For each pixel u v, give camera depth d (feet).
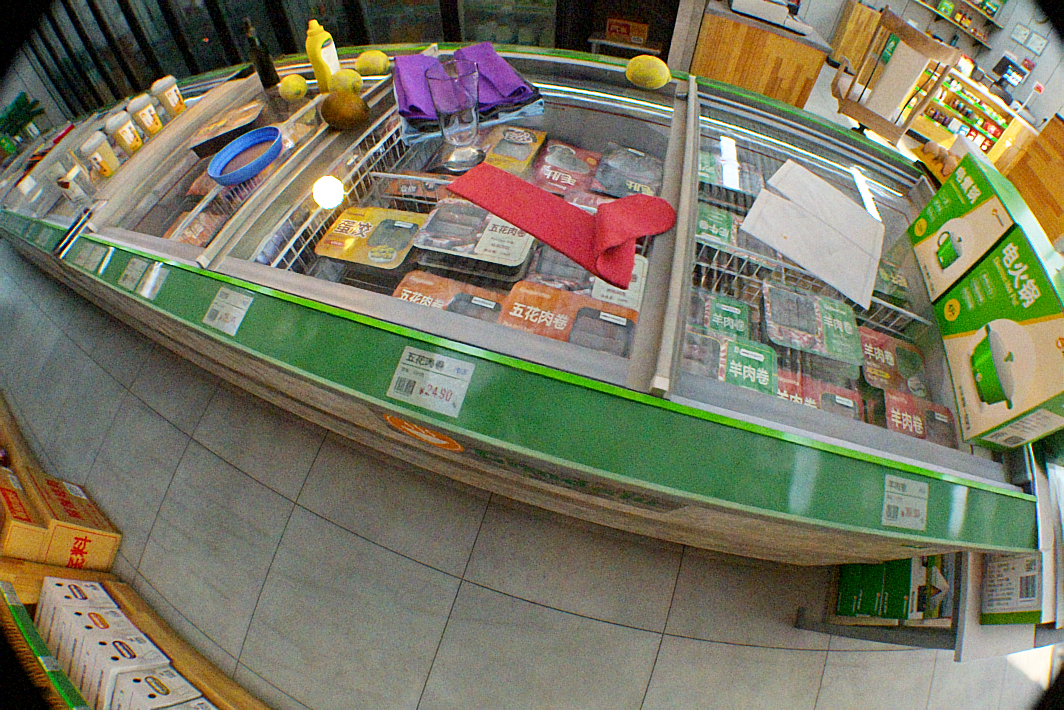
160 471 3.499
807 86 4.374
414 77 2.099
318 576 3.161
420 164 3.303
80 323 4.602
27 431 3.442
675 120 2.103
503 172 1.760
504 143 2.975
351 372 1.278
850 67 5.252
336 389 1.277
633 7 5.818
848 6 9.118
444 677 2.782
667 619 3.066
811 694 2.535
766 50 4.189
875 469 1.088
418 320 1.356
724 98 2.468
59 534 2.103
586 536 3.469
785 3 3.585
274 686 2.533
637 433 1.181
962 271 1.343
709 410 1.267
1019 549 0.868
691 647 2.918
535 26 5.536
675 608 3.114
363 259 2.207
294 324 1.357
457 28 5.067
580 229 1.574
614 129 2.924
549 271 2.303
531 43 5.563
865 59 4.654
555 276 2.247
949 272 1.447
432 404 1.230
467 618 3.072
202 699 1.984
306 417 3.468
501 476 2.367
